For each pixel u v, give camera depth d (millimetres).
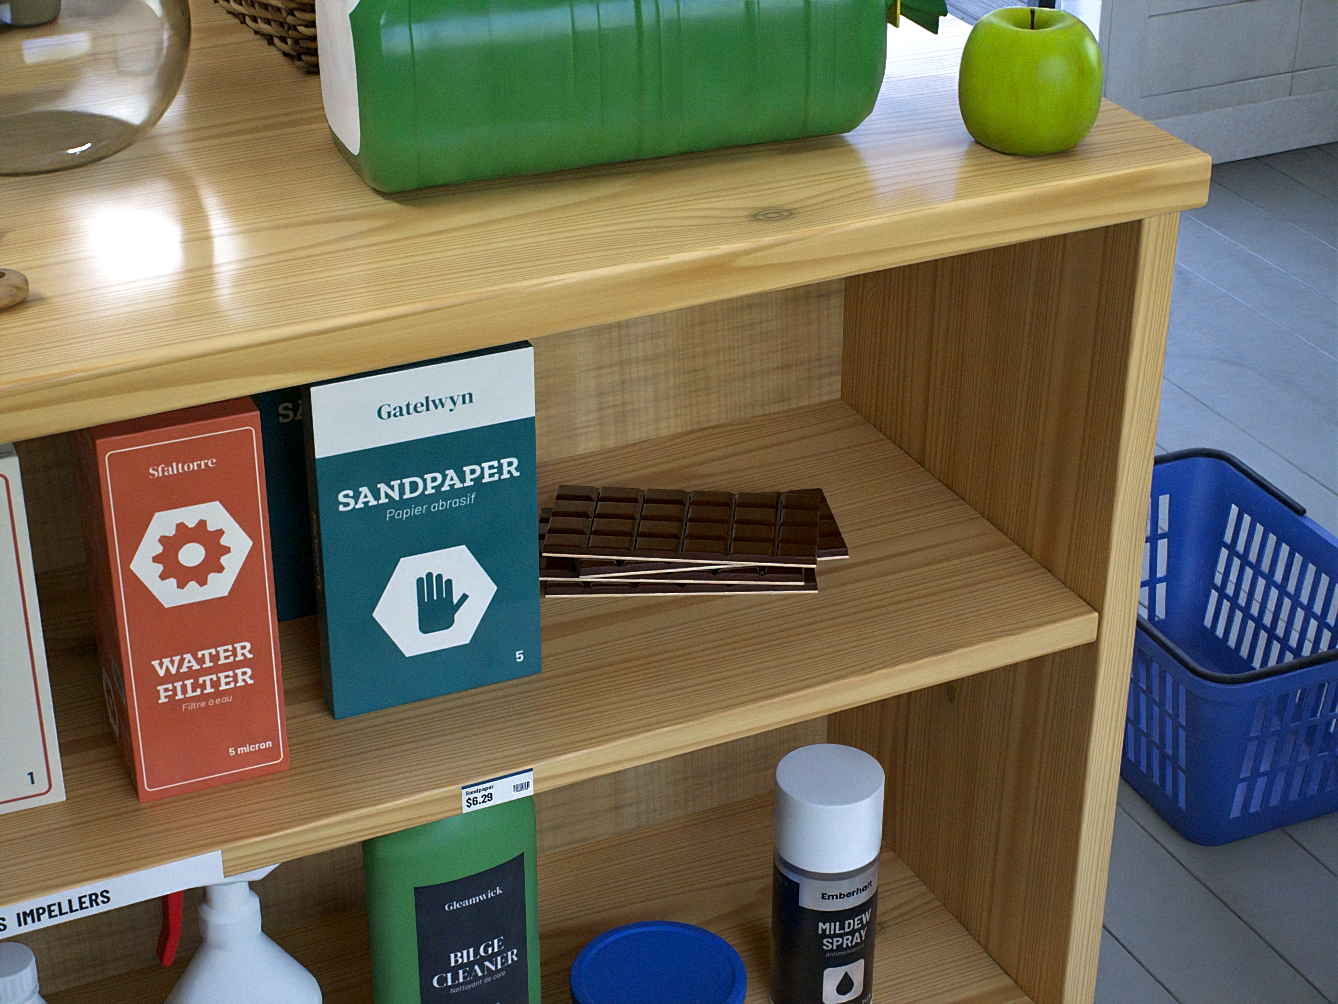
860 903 1551
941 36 1482
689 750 1355
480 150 1241
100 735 1333
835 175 1285
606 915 1695
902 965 1649
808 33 1276
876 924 1687
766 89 1281
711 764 1785
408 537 1313
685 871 1738
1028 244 1434
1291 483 3266
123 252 1196
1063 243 1401
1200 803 2539
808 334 1654
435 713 1353
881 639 1420
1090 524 1437
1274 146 4305
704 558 1452
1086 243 1380
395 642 1339
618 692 1372
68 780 1297
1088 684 1475
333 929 1680
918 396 1591
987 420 1518
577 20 1230
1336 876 2535
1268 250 3943
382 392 1267
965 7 5025
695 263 1200
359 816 1276
